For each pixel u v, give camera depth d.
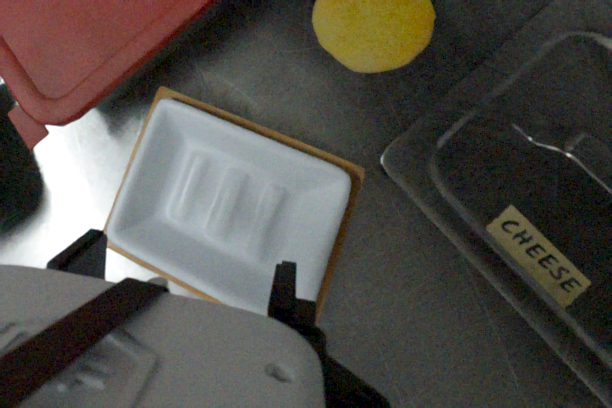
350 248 0.304
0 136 0.371
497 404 0.271
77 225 0.343
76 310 0.120
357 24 0.326
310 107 0.330
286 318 0.155
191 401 0.096
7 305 0.127
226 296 0.268
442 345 0.283
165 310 0.128
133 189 0.296
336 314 0.297
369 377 0.286
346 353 0.291
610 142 0.289
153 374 0.104
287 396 0.101
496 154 0.300
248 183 0.305
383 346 0.288
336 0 0.334
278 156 0.283
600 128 0.292
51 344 0.104
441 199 0.296
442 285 0.290
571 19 0.305
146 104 0.354
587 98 0.297
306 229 0.282
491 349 0.277
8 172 0.363
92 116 0.360
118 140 0.352
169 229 0.305
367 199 0.309
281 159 0.283
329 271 0.272
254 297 0.270
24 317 0.122
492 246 0.285
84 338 0.107
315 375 0.110
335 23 0.330
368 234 0.304
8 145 0.368
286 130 0.330
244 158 0.304
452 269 0.291
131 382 0.100
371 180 0.311
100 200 0.344
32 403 0.095
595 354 0.263
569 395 0.265
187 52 0.357
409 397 0.280
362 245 0.303
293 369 0.109
